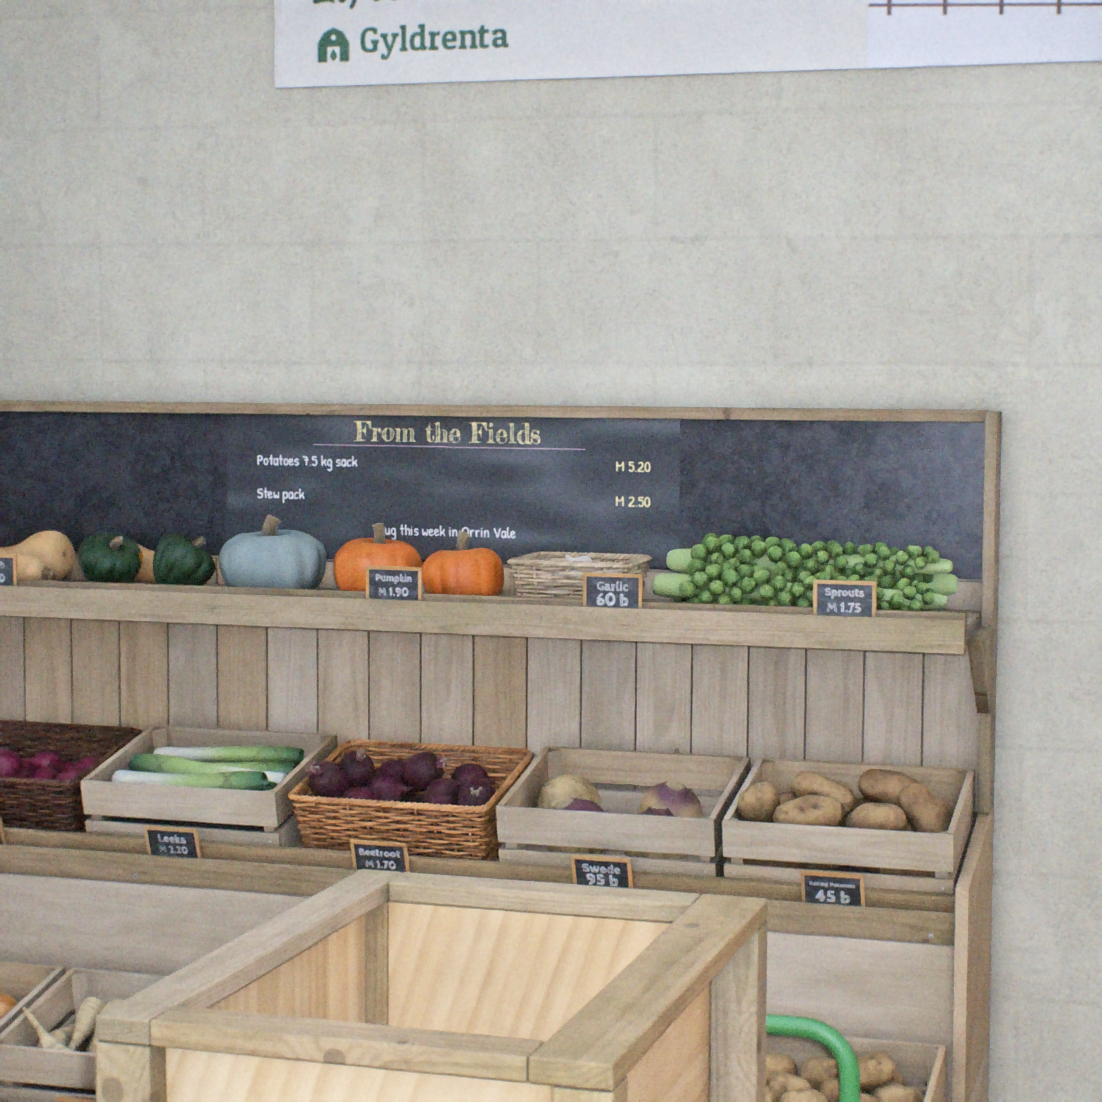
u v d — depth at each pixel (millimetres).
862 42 4047
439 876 2211
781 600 3886
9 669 4615
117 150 4484
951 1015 3769
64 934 4237
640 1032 1694
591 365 4237
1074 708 4027
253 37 4384
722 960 1947
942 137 4023
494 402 4297
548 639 4281
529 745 4307
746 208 4132
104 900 4207
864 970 3806
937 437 4043
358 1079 1701
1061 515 4010
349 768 4188
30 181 4543
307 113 4364
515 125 4246
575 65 4200
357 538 4262
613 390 4228
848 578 3924
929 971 3774
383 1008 2200
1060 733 4037
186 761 4289
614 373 4225
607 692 4255
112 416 4506
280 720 4451
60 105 4512
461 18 4257
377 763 4350
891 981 3794
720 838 3925
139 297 4492
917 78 4028
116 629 4539
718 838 3910
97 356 4528
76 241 4523
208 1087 1737
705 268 4162
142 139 4467
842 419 4075
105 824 4224
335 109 4347
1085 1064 4066
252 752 4342
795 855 3845
